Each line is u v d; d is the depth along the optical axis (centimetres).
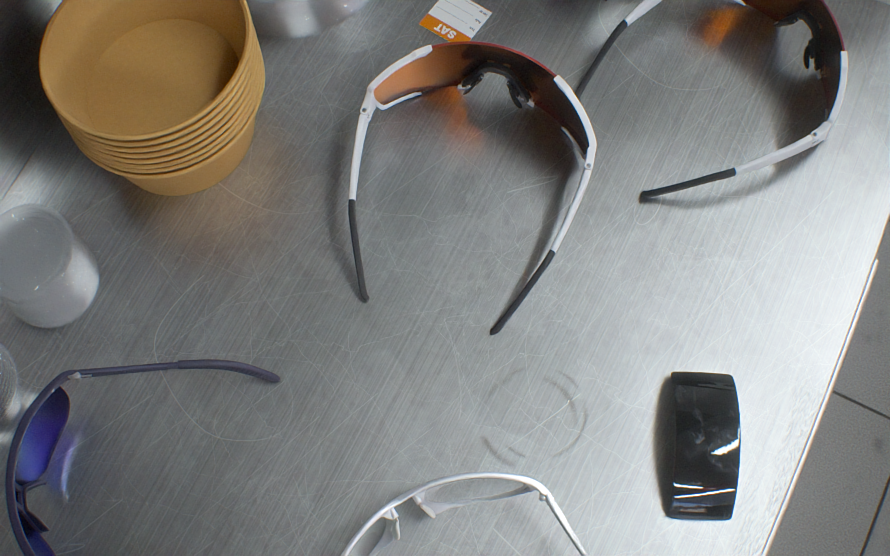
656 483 64.8
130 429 66.4
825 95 73.8
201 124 62.5
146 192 72.0
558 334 68.1
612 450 65.6
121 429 66.4
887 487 153.4
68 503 64.8
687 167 72.0
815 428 71.0
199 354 68.0
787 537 151.3
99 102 68.1
